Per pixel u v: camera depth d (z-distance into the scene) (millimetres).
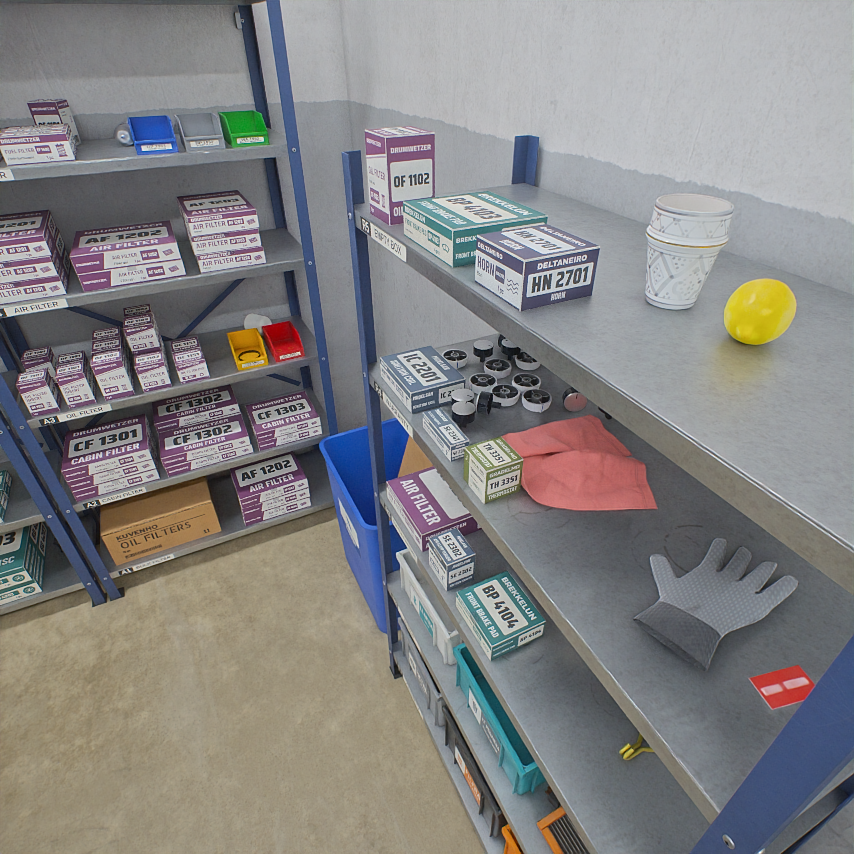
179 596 2181
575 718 935
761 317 510
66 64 1604
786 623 674
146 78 1701
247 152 1569
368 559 1794
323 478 2543
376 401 1285
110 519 2102
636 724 602
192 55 1721
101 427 2034
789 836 795
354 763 1674
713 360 522
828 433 425
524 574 757
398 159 852
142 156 1465
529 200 1032
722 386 483
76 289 1600
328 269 2281
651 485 882
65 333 1972
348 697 1841
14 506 1893
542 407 1044
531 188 1112
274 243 1938
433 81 1412
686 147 813
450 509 1270
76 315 1958
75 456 1893
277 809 1576
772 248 737
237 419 2165
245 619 2092
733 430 430
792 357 525
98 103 1682
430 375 1080
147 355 1818
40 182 1719
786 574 735
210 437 2069
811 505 361
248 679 1896
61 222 1797
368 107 1831
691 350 539
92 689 1873
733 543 780
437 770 1656
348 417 2726
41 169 1387
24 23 1523
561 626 699
